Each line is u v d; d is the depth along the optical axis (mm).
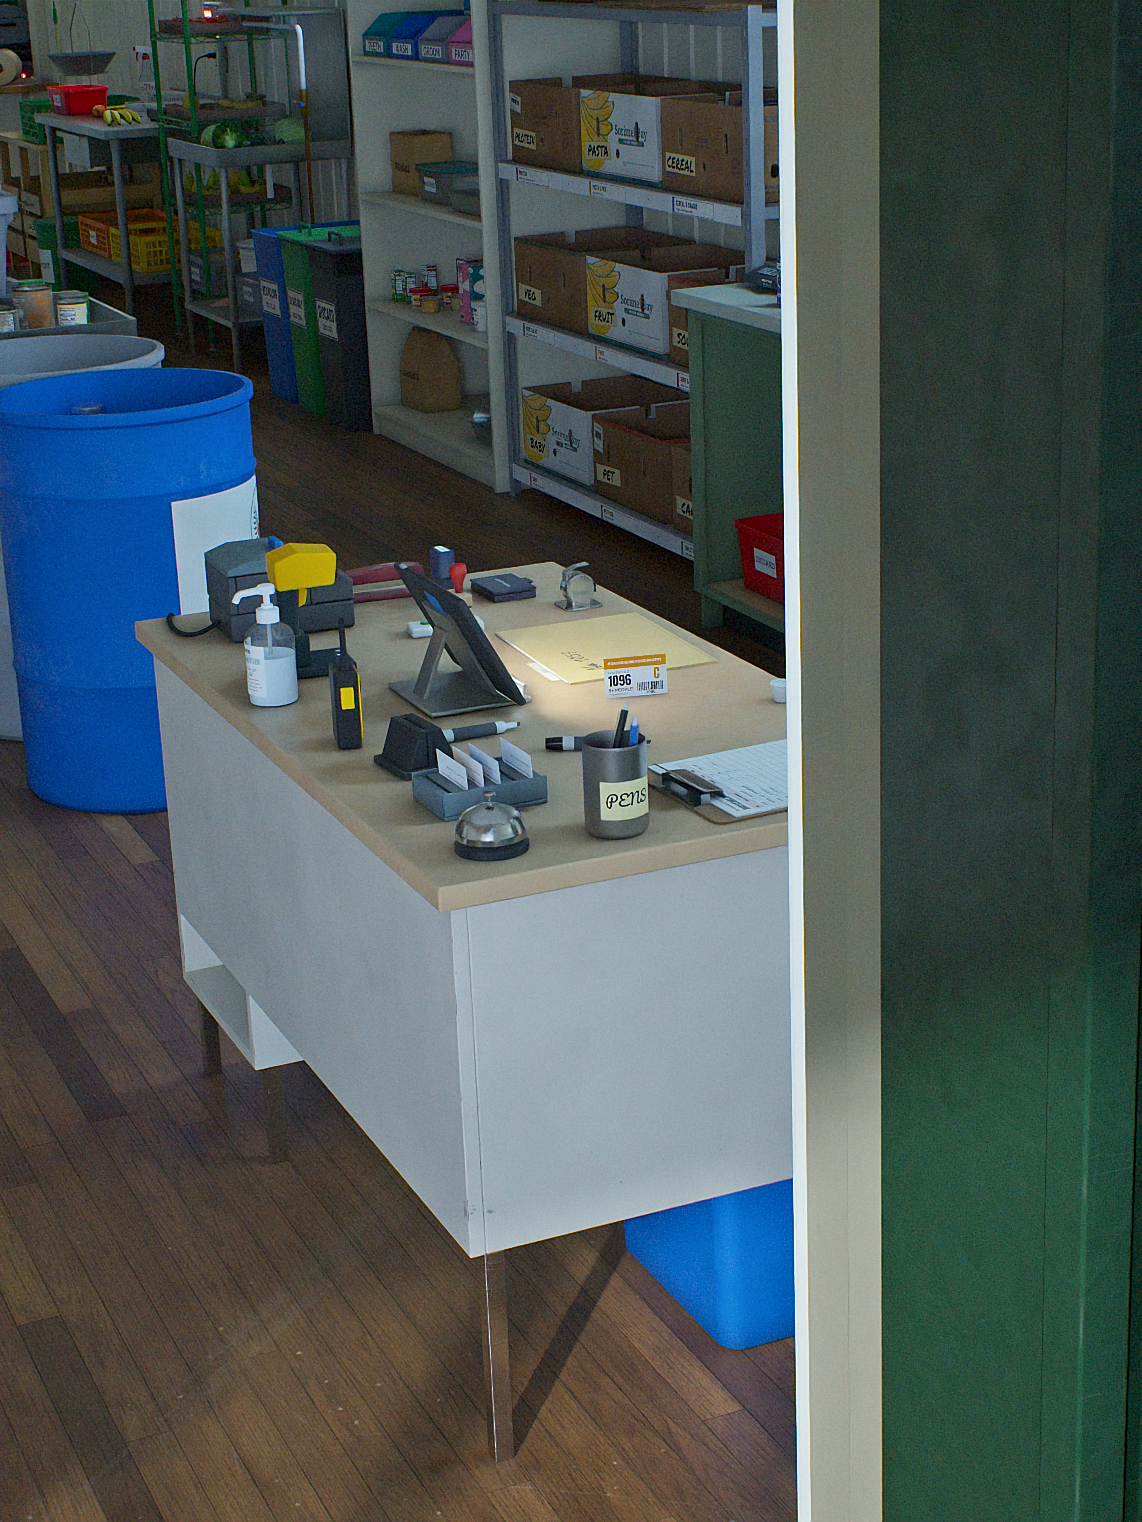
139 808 5416
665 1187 3102
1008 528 882
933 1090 991
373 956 3179
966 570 909
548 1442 3152
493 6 7711
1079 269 817
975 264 873
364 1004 3248
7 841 5296
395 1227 3680
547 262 7704
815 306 1075
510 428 8122
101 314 6579
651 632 3788
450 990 2927
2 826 5385
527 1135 3003
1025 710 891
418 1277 3543
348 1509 3037
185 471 5247
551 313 7743
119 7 13498
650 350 7155
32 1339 3430
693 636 3774
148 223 12141
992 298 867
